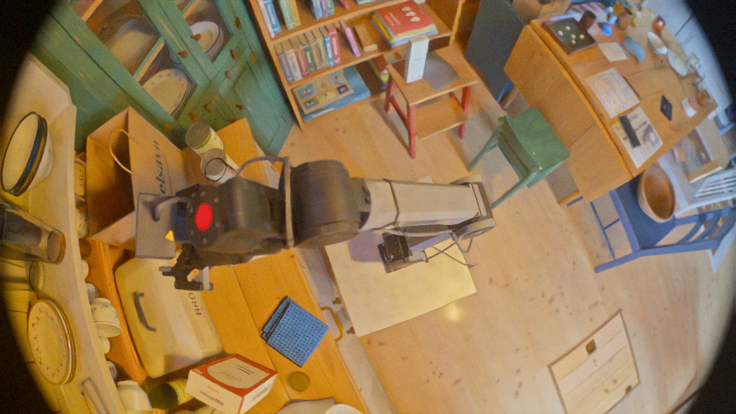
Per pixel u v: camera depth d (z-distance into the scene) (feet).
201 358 2.063
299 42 4.141
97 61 1.739
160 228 0.990
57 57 1.334
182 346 2.036
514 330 5.166
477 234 1.720
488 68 5.954
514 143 4.054
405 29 4.741
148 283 2.147
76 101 1.776
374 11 4.904
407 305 2.801
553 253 5.489
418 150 6.020
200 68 3.071
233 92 3.918
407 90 4.683
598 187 4.080
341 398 2.376
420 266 2.885
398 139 6.082
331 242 1.090
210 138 2.630
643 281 5.255
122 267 2.201
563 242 5.535
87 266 1.759
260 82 4.425
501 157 5.971
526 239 5.569
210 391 1.660
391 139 6.084
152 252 0.954
